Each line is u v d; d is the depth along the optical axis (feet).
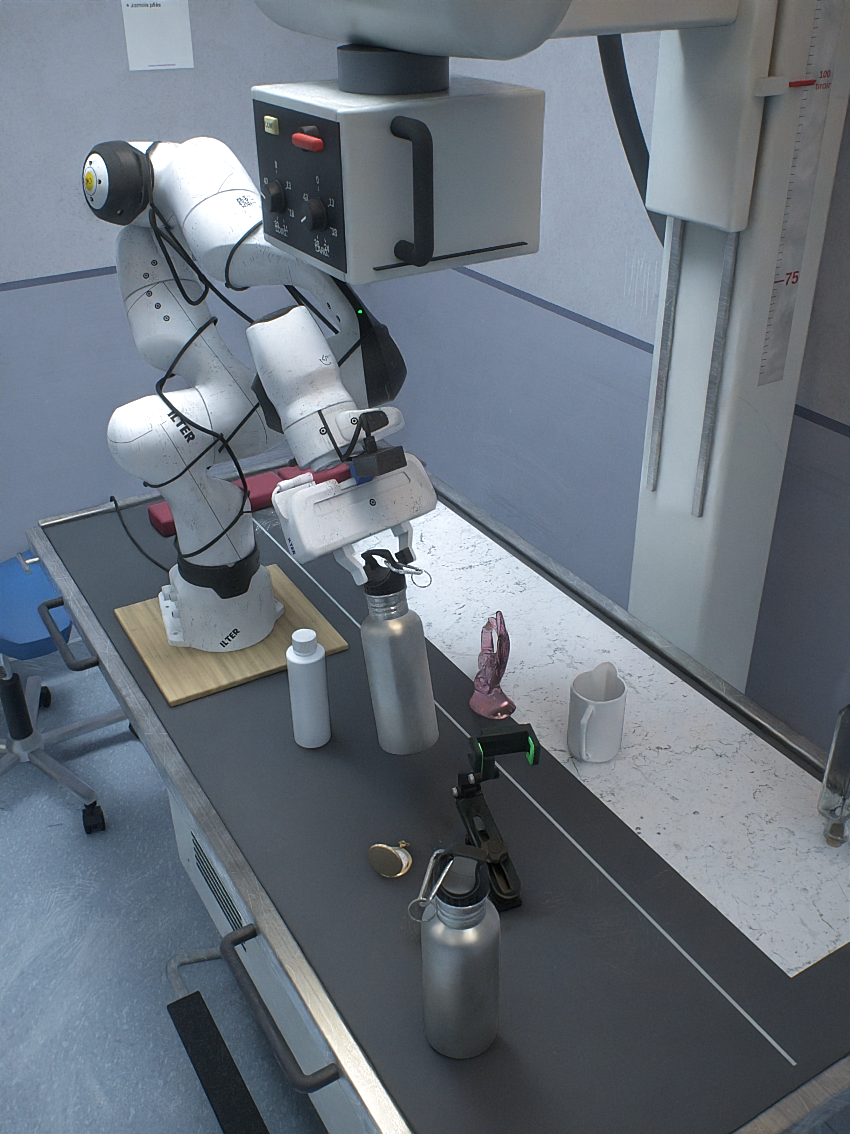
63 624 7.395
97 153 4.512
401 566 4.015
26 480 8.637
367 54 3.586
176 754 4.634
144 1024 6.534
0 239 7.753
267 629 5.388
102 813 7.905
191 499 4.868
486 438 8.469
